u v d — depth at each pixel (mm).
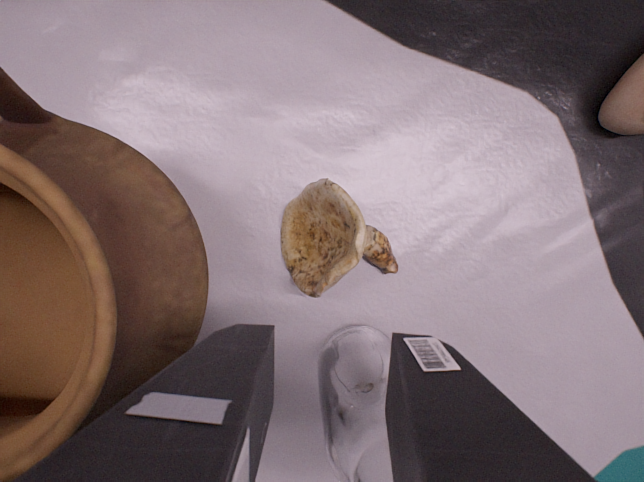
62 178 141
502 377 263
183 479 71
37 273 215
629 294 263
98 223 139
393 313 256
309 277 231
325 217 223
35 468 73
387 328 257
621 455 272
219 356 104
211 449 77
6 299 208
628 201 258
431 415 88
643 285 263
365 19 241
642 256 261
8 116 157
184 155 242
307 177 246
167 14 235
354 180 248
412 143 248
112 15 233
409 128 247
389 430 114
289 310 252
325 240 228
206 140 242
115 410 86
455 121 248
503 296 259
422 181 250
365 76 243
